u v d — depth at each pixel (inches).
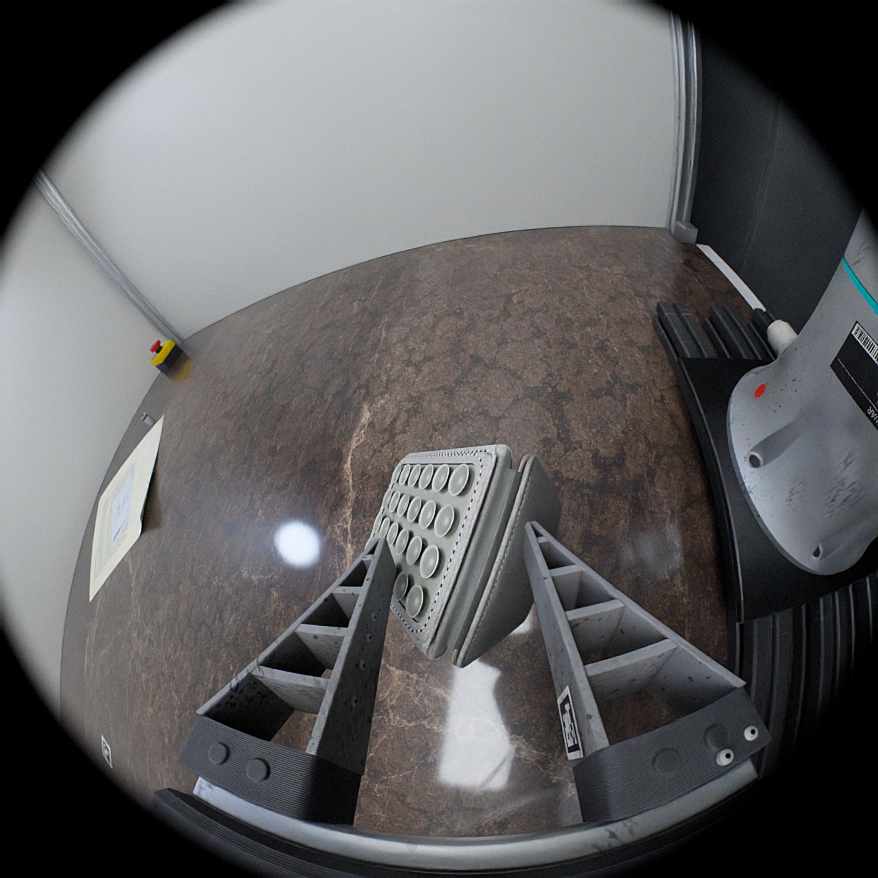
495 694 5.23
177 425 16.04
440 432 9.52
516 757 4.17
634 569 5.85
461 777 4.10
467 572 2.87
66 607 10.77
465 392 10.10
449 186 14.06
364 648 2.23
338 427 10.92
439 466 4.41
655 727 3.57
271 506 9.87
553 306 11.28
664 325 8.65
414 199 14.99
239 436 12.70
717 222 16.48
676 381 7.98
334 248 18.34
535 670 5.32
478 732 4.76
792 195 7.82
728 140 9.72
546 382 9.40
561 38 5.31
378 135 11.36
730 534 4.39
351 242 17.91
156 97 5.45
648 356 8.78
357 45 6.42
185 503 11.58
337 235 17.40
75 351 14.60
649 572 5.68
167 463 14.10
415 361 11.63
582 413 8.45
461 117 10.25
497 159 12.21
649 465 7.02
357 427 10.64
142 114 5.99
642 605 5.34
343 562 8.05
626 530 6.40
